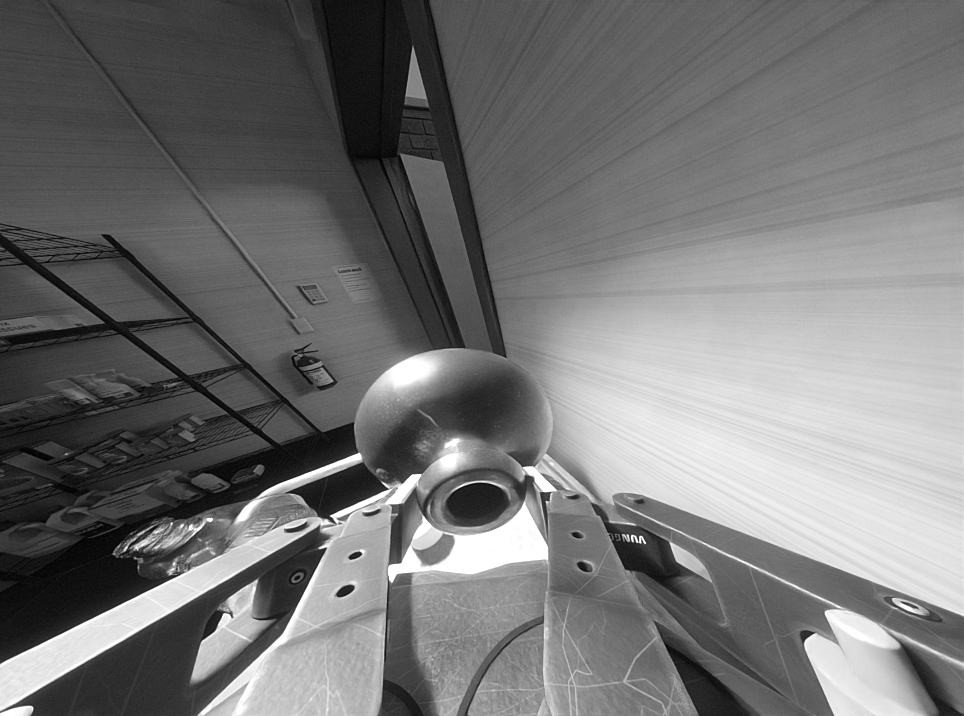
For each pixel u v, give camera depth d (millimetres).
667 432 257
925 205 94
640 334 230
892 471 134
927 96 86
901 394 120
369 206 1149
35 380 1013
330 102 876
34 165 801
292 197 1107
